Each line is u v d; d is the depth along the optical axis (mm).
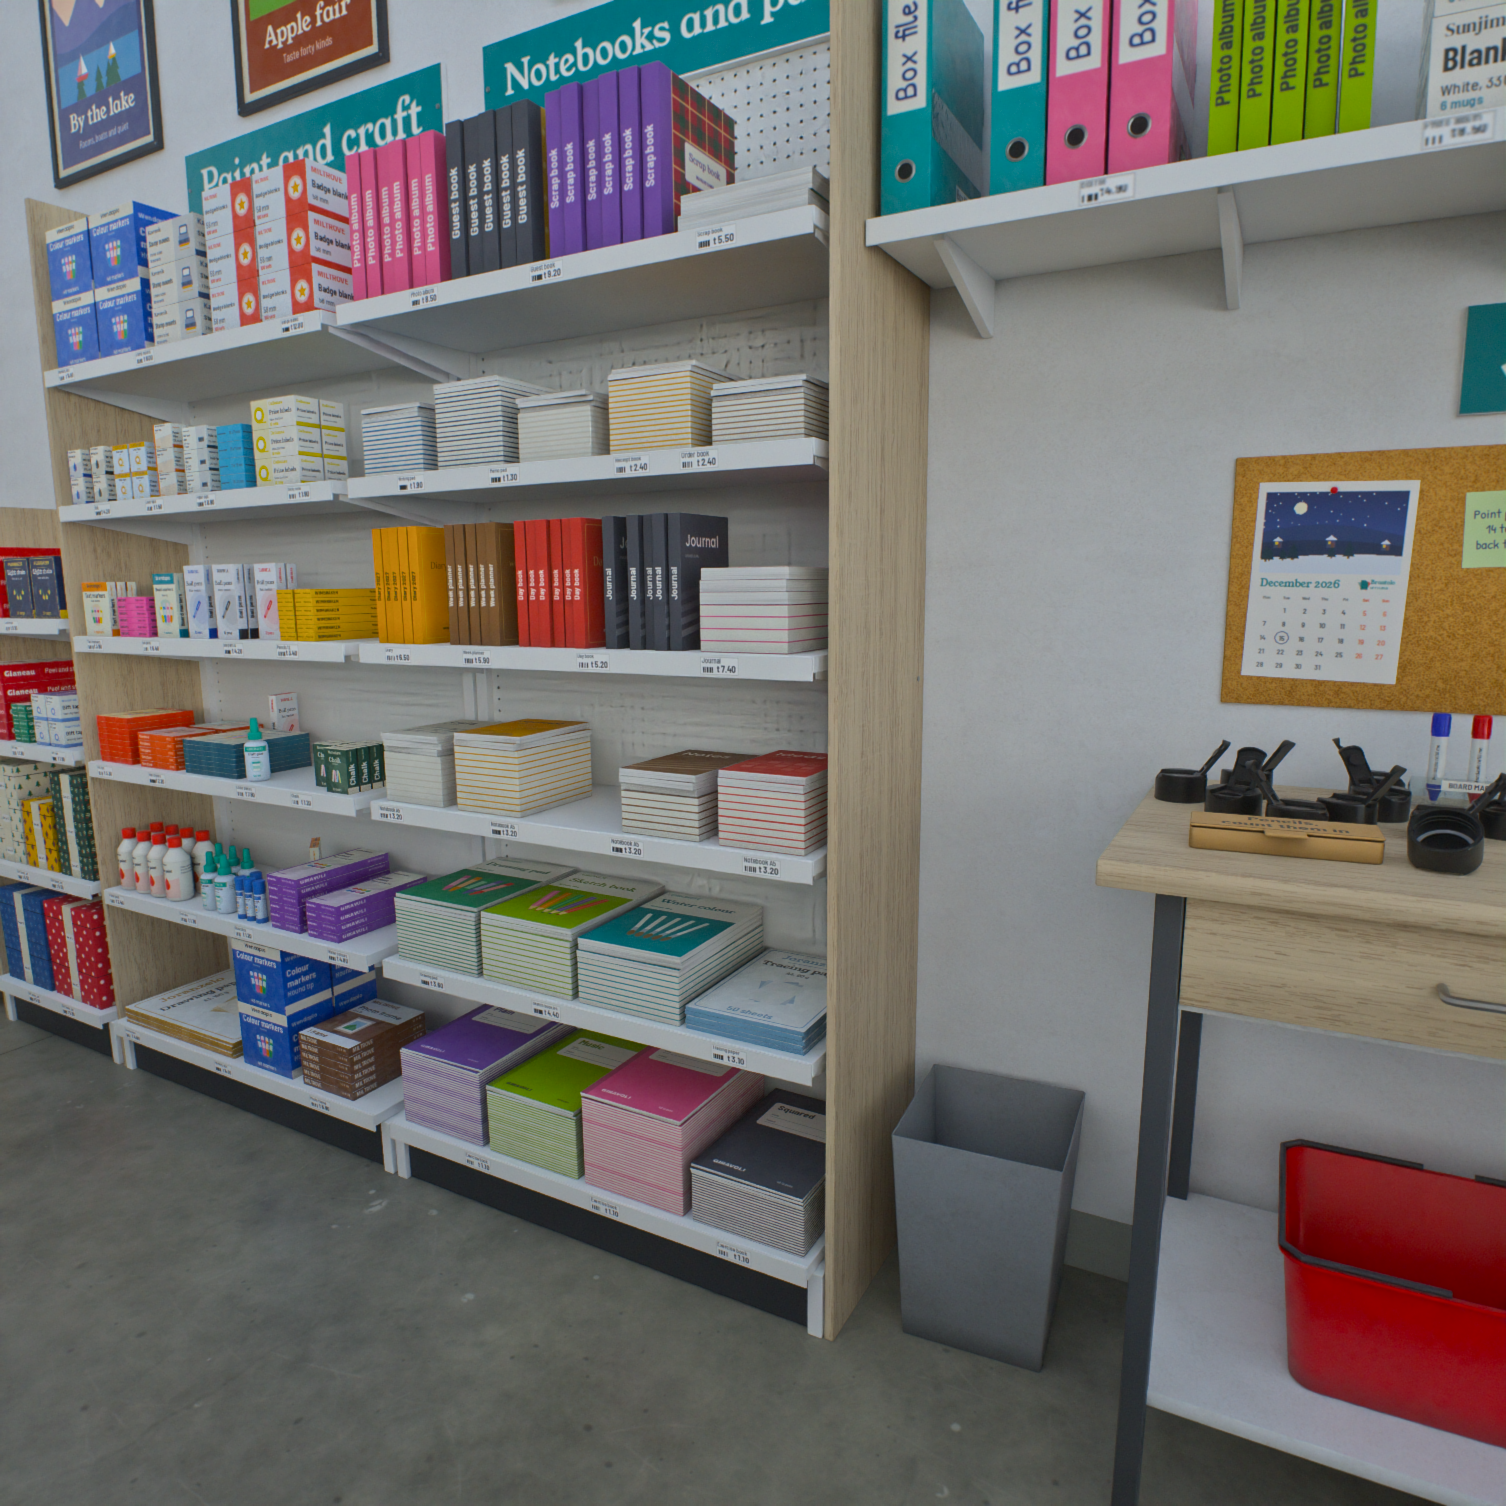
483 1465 1375
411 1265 1792
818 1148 1722
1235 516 1468
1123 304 1503
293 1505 1310
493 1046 1995
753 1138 1756
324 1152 2157
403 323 1807
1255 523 1456
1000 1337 1545
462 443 1695
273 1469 1365
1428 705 1387
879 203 1427
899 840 1695
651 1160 1717
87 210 2686
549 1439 1418
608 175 1485
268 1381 1522
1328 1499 1301
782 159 1678
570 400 1577
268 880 2144
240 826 2686
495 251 1606
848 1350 1584
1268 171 1142
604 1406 1477
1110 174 1223
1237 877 1035
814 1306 1606
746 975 1777
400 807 1879
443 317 1772
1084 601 1597
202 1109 2336
